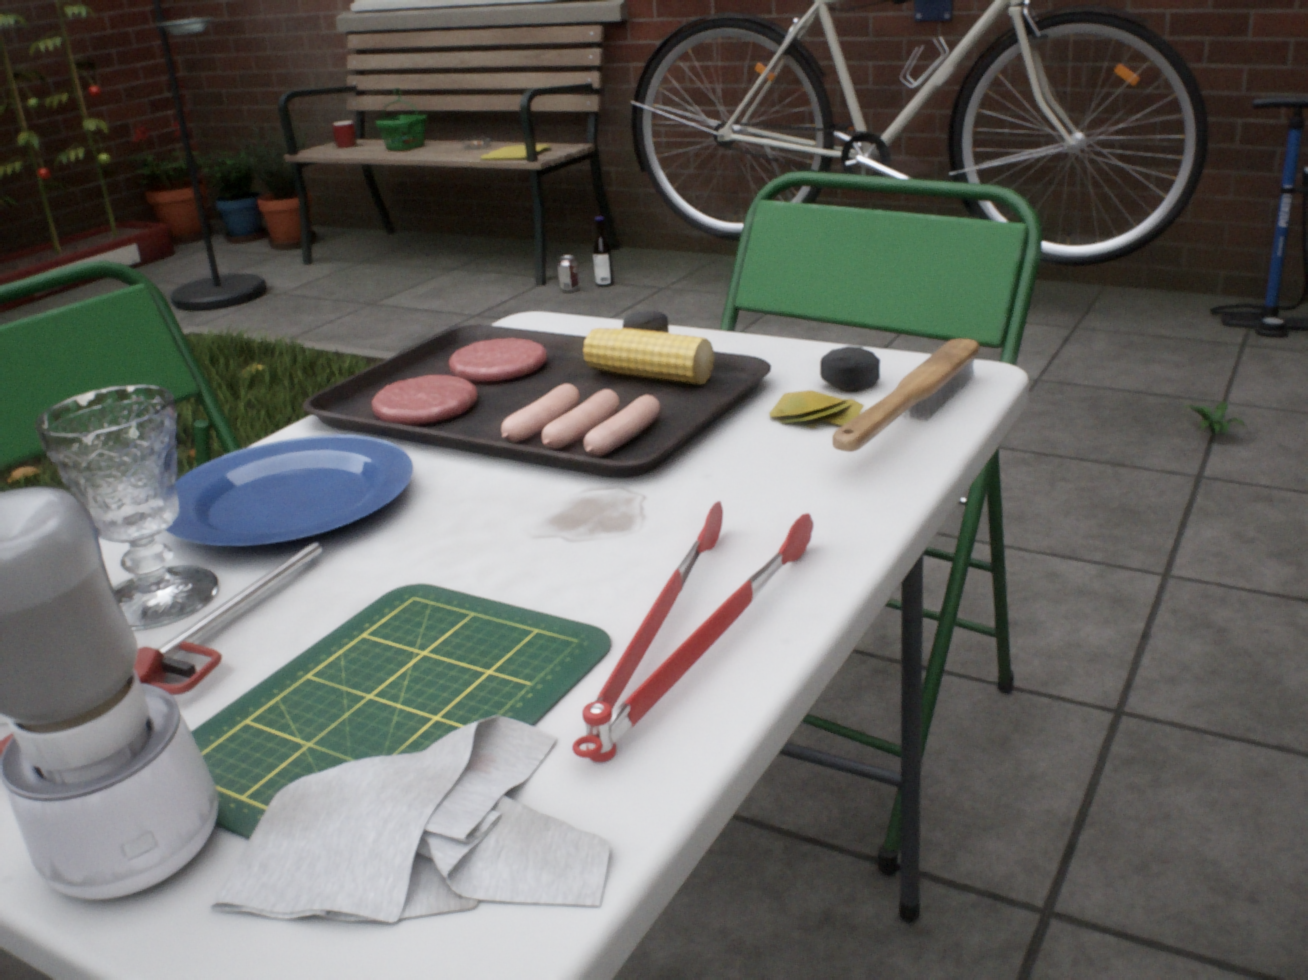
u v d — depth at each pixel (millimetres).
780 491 912
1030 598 2103
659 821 587
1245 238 3480
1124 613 2037
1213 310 3410
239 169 4991
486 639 743
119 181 5162
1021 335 1483
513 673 707
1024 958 1385
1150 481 2484
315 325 3913
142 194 5276
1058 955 1385
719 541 846
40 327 1412
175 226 5166
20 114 4710
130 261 4820
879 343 3375
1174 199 3179
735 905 1496
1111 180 3603
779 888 1517
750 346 1220
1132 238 3274
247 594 793
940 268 1536
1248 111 3338
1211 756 1684
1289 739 1703
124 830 538
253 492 959
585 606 778
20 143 4732
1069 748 1725
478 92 4605
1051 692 1850
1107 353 3188
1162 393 2911
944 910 1463
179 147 5404
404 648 740
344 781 603
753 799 1675
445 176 4852
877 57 3800
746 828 1623
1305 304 3458
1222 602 2046
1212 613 2017
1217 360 3090
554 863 558
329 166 5140
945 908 1466
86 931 541
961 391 1072
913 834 1374
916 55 3736
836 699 1875
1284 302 3486
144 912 550
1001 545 1670
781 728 672
